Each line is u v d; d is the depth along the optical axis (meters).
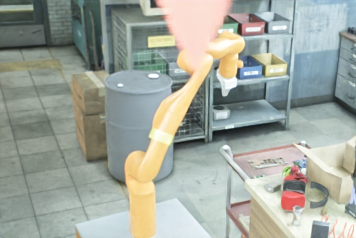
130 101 3.880
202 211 3.938
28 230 3.584
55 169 4.282
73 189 4.054
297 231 2.219
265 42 5.298
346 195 2.421
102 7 4.482
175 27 0.250
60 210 3.808
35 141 4.655
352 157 2.645
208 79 4.637
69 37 6.928
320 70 5.747
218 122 4.974
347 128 5.406
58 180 4.145
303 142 3.214
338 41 5.705
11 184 4.045
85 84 4.284
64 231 3.606
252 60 5.044
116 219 2.225
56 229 3.617
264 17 5.040
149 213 2.091
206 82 4.639
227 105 5.333
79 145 4.656
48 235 3.555
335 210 2.378
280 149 3.170
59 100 5.438
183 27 0.252
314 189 2.519
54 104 5.345
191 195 4.112
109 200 3.965
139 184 2.064
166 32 4.315
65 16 6.805
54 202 3.887
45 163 4.349
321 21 5.505
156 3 4.200
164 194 4.094
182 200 4.042
